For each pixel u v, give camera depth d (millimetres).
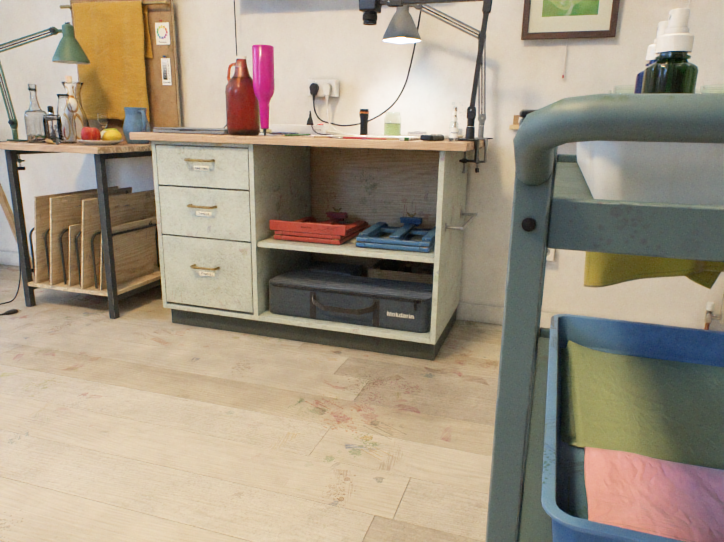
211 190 2221
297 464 1476
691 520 495
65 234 2586
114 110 2790
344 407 1775
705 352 885
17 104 3108
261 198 2223
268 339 2314
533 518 537
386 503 1332
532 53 2261
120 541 1200
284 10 2532
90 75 2783
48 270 2611
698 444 651
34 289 2920
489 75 2328
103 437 1585
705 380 815
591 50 2195
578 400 751
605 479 552
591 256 992
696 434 672
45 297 2798
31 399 1790
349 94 2527
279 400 1811
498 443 400
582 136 275
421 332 2132
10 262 3370
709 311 2212
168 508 1302
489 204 2446
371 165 2544
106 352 2156
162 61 2702
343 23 2464
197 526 1246
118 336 2316
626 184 392
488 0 1897
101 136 2573
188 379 1945
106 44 2712
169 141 2231
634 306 2357
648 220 342
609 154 391
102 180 2364
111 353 2148
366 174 2561
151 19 2673
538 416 725
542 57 2253
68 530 1229
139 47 2668
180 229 2307
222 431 1625
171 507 1305
